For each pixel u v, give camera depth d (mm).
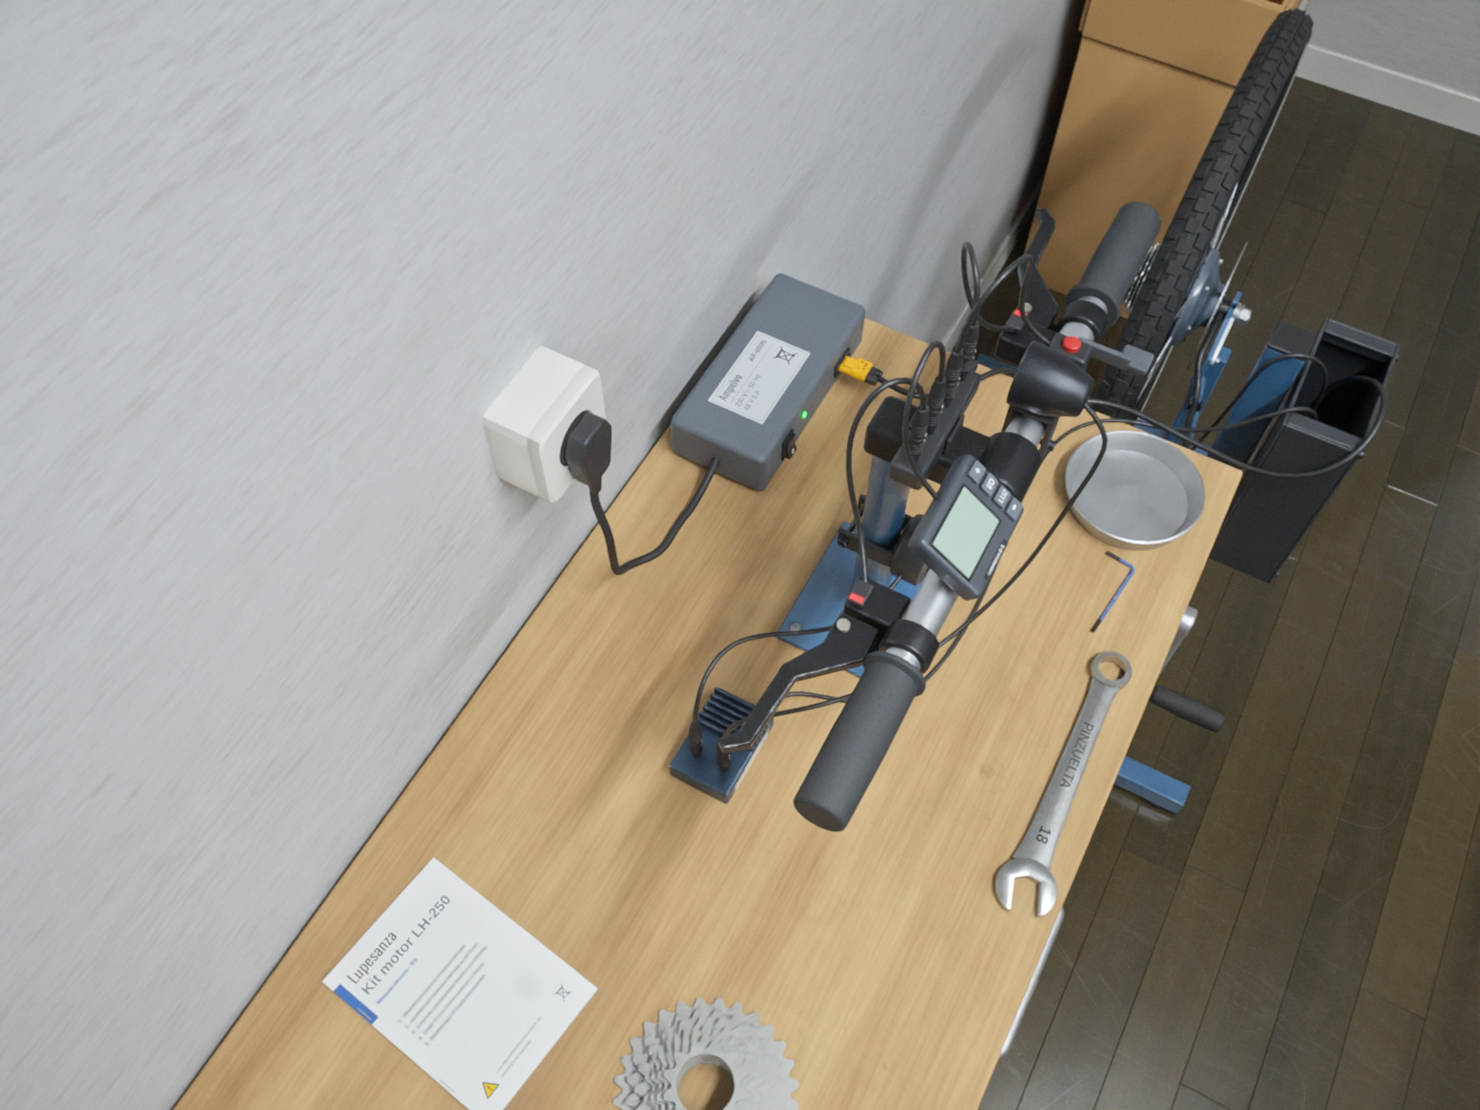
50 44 422
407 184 628
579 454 812
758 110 989
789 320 1086
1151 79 1854
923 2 1247
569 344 865
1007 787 921
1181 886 1700
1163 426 1088
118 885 659
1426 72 2444
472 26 622
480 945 856
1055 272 2222
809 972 852
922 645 711
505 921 864
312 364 621
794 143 1091
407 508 762
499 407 800
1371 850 1728
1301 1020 1612
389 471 726
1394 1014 1617
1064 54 2008
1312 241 2325
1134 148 1955
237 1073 815
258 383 590
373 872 884
